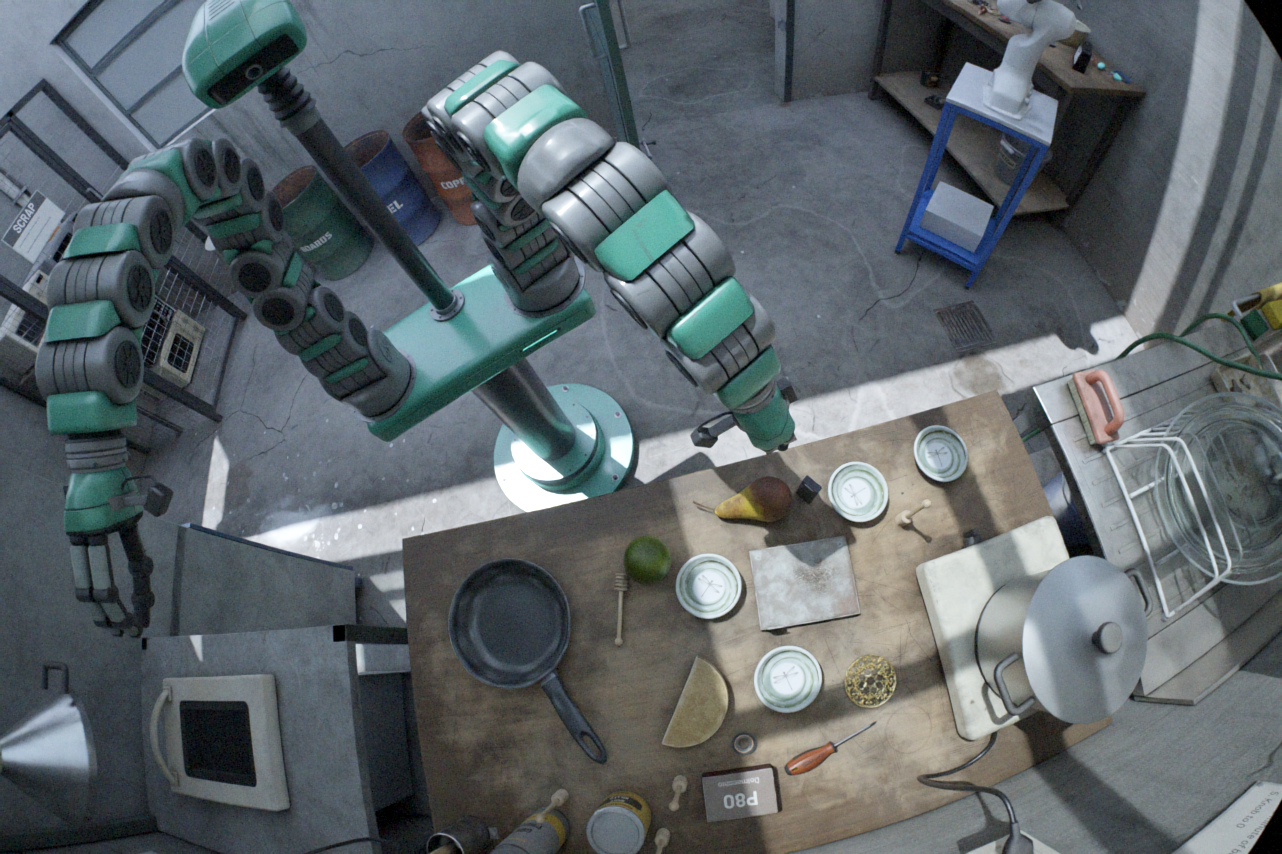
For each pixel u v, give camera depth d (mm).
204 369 2607
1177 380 608
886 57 2141
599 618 705
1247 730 217
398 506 1865
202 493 2171
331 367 840
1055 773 416
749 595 674
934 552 633
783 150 2248
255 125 1904
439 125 415
